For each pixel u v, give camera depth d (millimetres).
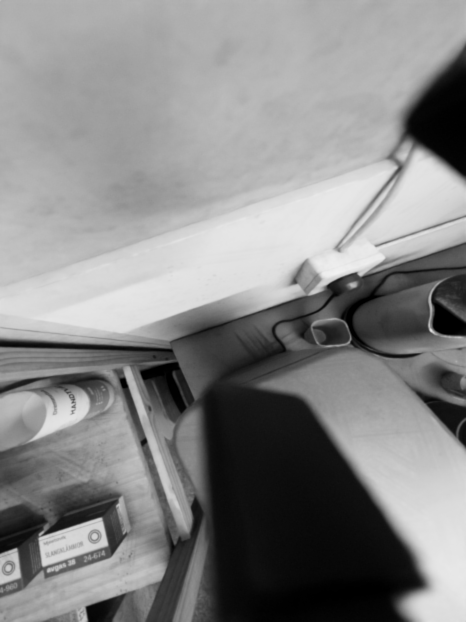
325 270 255
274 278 304
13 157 84
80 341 332
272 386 167
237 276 250
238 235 168
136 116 84
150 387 1023
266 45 76
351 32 80
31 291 151
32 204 104
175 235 151
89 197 110
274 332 488
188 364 491
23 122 75
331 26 77
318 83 93
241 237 172
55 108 74
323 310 499
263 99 93
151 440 391
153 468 1200
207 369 483
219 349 495
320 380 165
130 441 379
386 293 497
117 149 93
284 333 491
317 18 74
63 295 170
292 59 83
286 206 152
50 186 99
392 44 88
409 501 136
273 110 98
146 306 249
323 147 127
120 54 67
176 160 106
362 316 418
